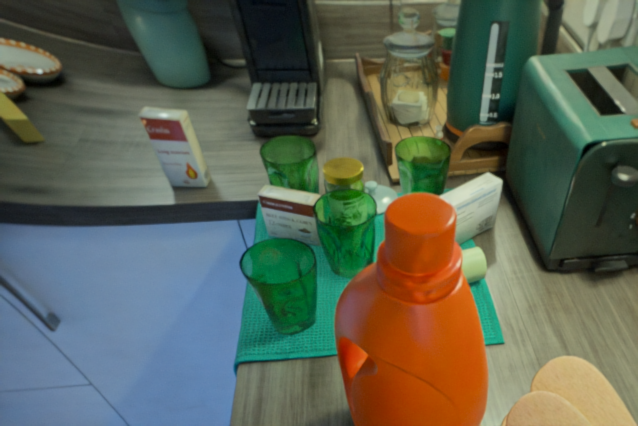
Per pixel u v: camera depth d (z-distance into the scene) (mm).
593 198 585
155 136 751
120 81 1058
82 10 1106
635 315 624
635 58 672
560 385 444
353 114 998
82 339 1023
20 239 837
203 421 1305
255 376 557
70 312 964
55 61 1022
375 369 369
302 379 555
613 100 599
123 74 1079
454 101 841
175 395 1204
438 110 987
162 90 1049
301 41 912
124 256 876
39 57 1041
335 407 530
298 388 546
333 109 1012
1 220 788
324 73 1081
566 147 573
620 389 548
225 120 974
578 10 936
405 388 360
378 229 734
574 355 580
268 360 572
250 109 887
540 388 448
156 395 1196
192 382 1172
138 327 1013
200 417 1289
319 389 546
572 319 619
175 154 772
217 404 1253
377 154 892
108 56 1123
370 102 937
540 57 686
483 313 622
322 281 661
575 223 611
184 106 1008
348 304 359
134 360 1089
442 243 287
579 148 543
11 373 1082
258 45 914
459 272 312
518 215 769
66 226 798
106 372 1110
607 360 575
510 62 769
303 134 922
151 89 1048
